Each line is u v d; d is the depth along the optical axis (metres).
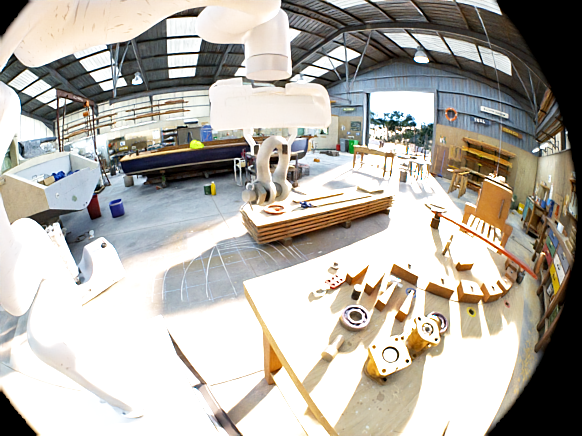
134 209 3.271
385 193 2.877
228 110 0.287
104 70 5.390
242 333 1.166
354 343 0.349
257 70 0.241
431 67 4.899
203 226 2.622
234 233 2.441
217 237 2.353
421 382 0.203
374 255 0.650
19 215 1.000
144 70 6.774
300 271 0.603
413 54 5.162
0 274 0.054
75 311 0.181
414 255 0.618
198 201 3.542
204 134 11.745
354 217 2.535
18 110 0.065
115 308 1.220
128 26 0.104
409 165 5.480
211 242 2.248
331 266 0.607
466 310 0.316
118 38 0.114
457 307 0.342
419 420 0.121
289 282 0.559
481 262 0.473
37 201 1.143
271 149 0.313
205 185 3.816
